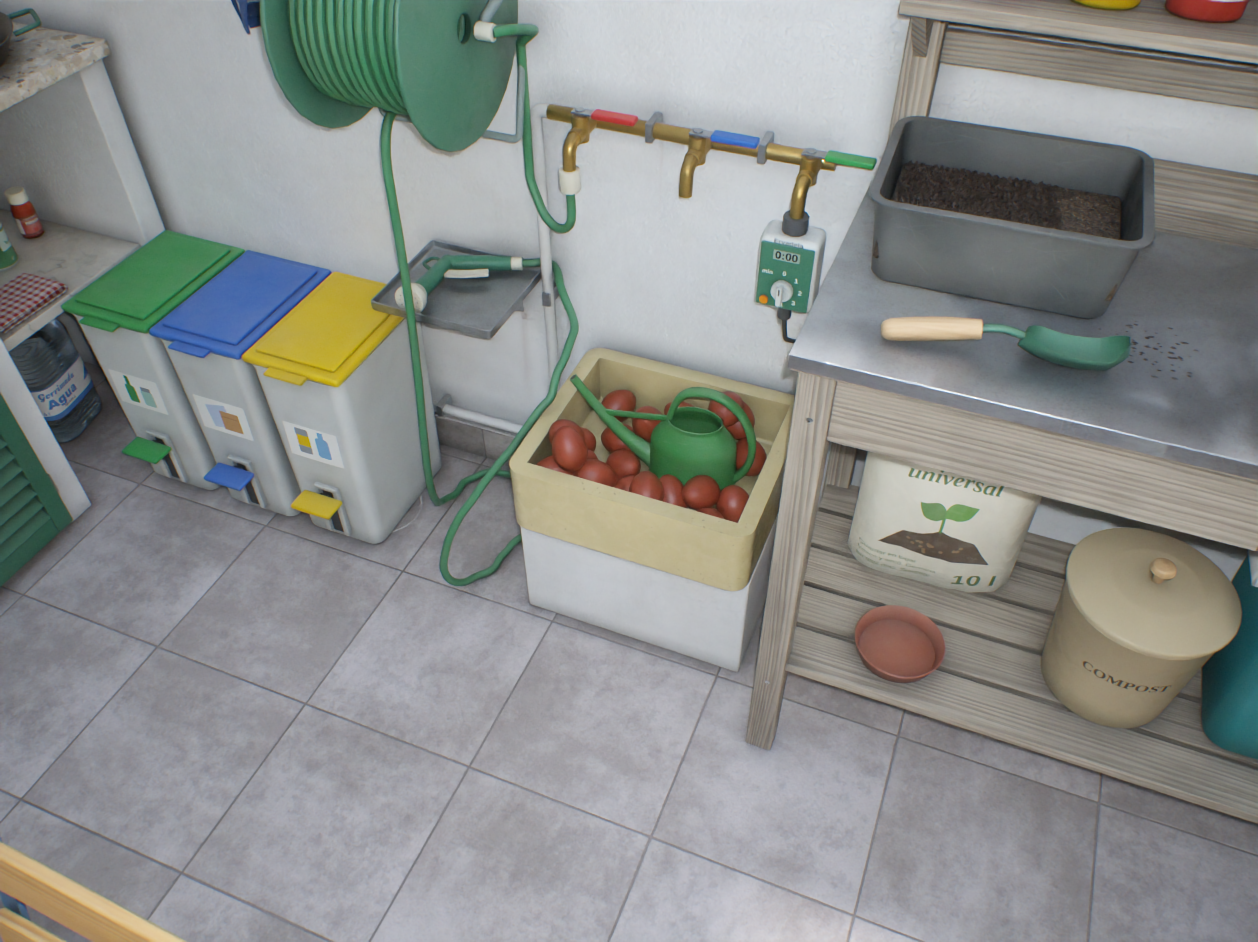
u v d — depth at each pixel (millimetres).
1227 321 1196
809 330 1188
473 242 1890
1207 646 1337
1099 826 1651
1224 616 1367
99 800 1692
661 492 1668
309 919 1550
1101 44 1274
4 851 796
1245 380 1118
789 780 1712
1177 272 1270
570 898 1571
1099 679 1433
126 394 2061
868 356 1152
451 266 1837
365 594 2003
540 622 1952
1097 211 1265
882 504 1601
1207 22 1101
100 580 2032
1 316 1918
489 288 1825
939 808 1674
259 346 1823
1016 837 1638
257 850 1629
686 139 1533
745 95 1497
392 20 1288
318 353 1807
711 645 1838
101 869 1608
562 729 1784
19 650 1911
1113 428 1063
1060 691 1518
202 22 1793
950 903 1563
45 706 1823
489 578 2031
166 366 1963
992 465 1170
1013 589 1688
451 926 1542
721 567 1634
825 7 1372
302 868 1608
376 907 1563
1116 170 1279
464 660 1890
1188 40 1074
